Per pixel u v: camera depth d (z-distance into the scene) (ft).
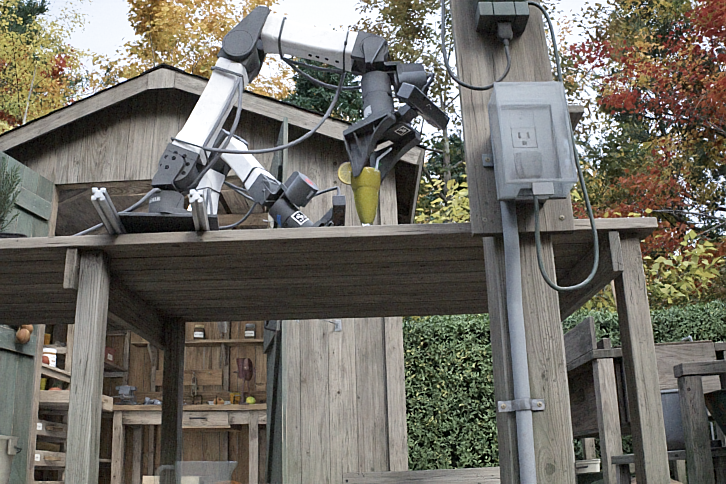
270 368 10.327
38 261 3.905
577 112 3.475
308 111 11.966
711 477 6.424
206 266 4.071
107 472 16.759
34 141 12.439
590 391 10.214
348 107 53.360
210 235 3.658
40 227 11.522
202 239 3.652
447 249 3.878
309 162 12.134
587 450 15.285
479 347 18.932
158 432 17.056
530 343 3.110
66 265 3.644
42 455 11.824
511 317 3.087
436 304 5.133
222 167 5.882
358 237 3.644
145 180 12.164
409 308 5.230
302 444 10.645
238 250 3.800
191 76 12.263
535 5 3.534
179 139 3.996
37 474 14.822
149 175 12.144
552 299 3.171
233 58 4.163
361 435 10.668
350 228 3.650
